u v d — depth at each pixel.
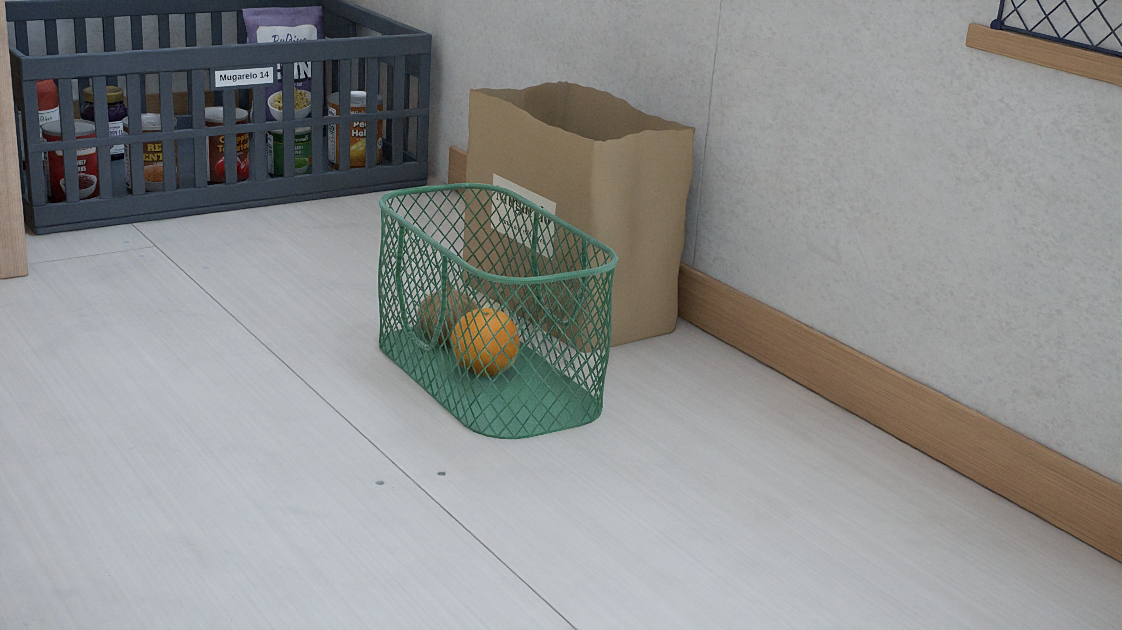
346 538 1.195
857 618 1.134
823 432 1.449
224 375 1.480
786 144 1.522
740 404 1.499
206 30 2.326
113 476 1.267
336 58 1.997
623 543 1.218
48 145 1.806
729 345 1.650
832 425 1.466
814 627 1.118
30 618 1.059
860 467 1.382
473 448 1.364
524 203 1.552
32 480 1.250
